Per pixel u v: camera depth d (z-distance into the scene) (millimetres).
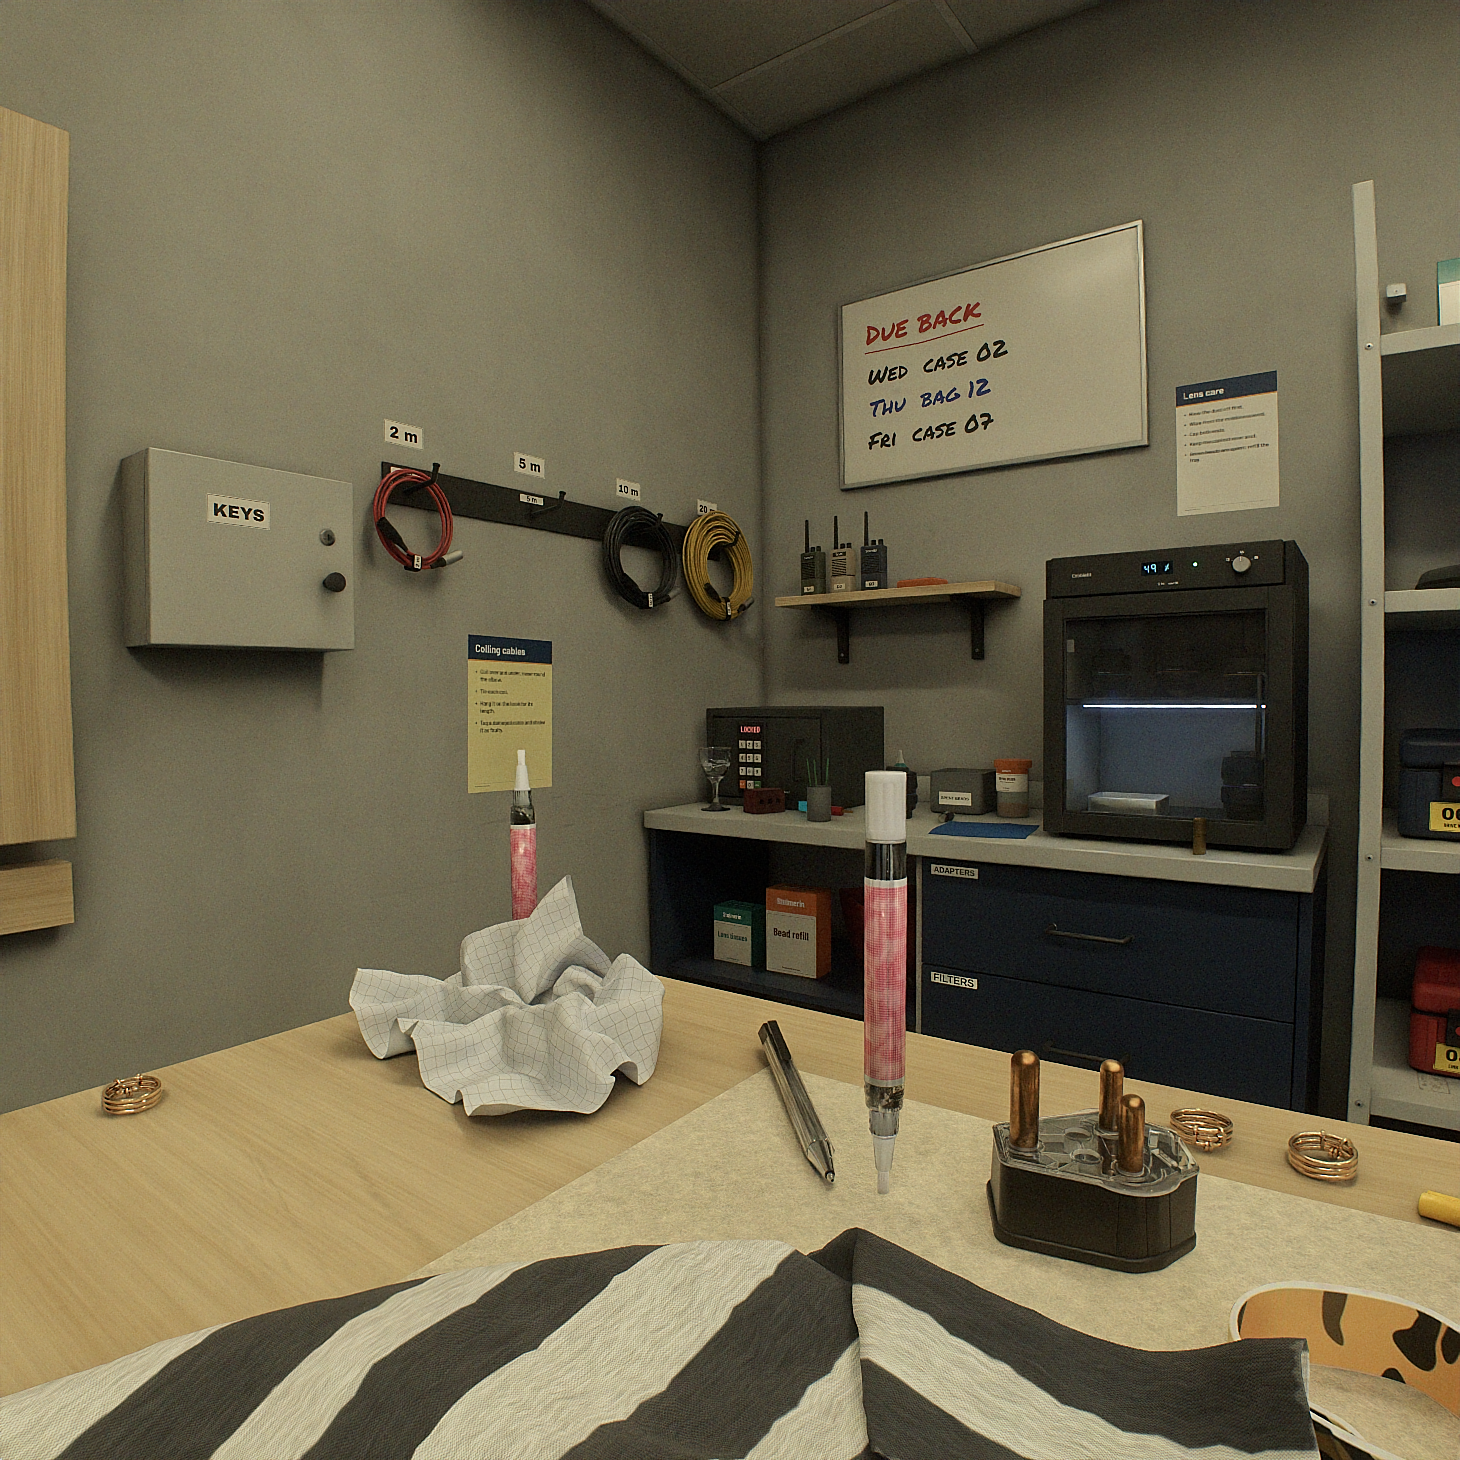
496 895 1759
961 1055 413
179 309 1269
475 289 1695
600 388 1970
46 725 1081
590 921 1966
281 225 1387
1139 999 1483
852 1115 349
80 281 1163
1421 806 1291
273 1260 260
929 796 2186
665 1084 387
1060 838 1624
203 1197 293
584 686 1945
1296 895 1340
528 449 1809
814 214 2348
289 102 1388
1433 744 1282
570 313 1894
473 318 1693
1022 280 2025
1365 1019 1256
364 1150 328
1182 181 1829
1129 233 1886
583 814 1947
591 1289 225
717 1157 318
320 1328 209
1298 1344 175
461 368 1674
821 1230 273
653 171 2098
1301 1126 334
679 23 1977
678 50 2068
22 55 1090
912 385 2194
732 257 2355
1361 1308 202
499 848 1764
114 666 1214
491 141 1715
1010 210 2045
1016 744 2088
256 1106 363
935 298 2150
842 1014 2343
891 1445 181
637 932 2089
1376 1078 1309
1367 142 1632
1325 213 1681
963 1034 1663
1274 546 1401
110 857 1211
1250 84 1743
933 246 2159
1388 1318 200
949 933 1673
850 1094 368
